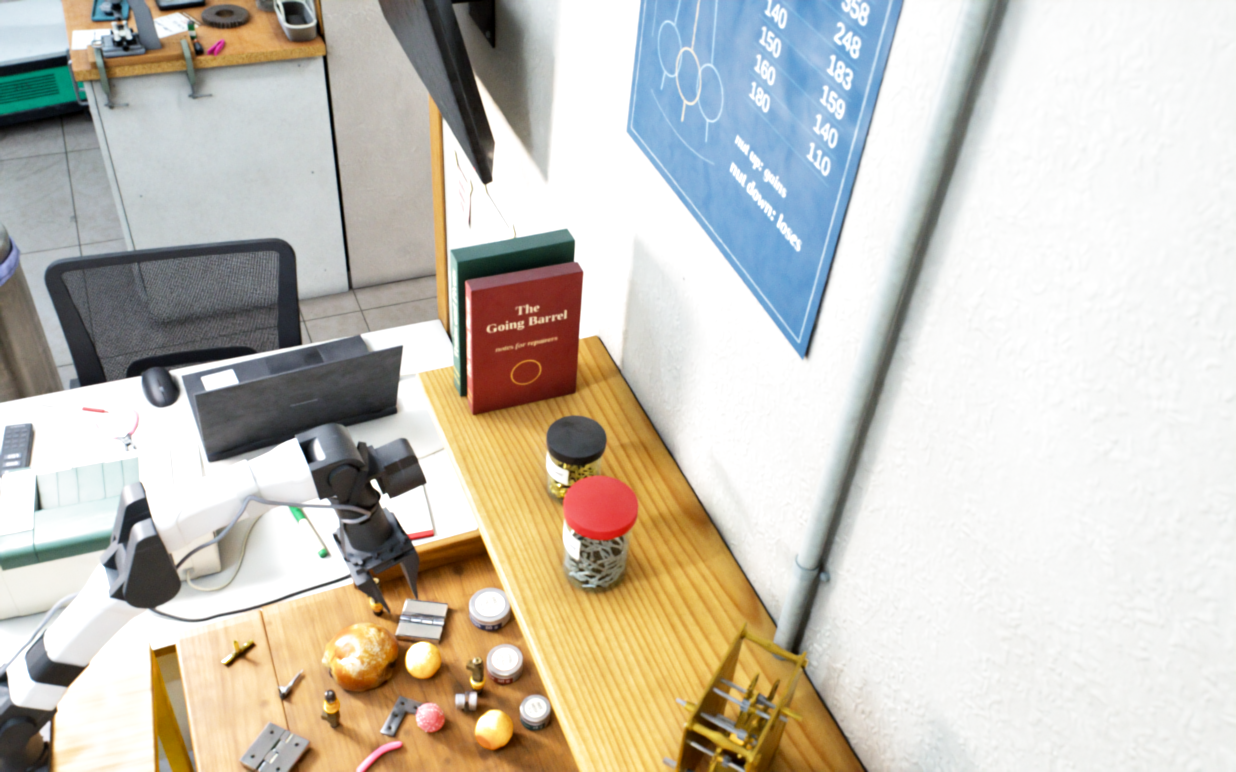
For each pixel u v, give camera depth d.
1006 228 0.764
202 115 3.129
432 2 1.412
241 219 3.383
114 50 2.895
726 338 1.196
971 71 0.746
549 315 1.367
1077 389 0.735
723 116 1.095
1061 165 0.707
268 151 3.275
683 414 1.350
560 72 1.488
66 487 1.890
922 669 0.981
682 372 1.325
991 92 0.750
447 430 1.407
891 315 0.882
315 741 1.558
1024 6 0.708
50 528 1.791
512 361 1.394
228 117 3.162
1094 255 0.698
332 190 3.440
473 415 1.431
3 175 4.018
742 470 1.230
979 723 0.919
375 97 3.305
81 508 1.826
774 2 0.969
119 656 1.611
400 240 3.665
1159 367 0.670
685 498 1.356
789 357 1.078
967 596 0.896
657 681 1.167
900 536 0.967
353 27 3.143
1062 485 0.768
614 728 1.123
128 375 2.343
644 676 1.170
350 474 1.382
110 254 2.219
